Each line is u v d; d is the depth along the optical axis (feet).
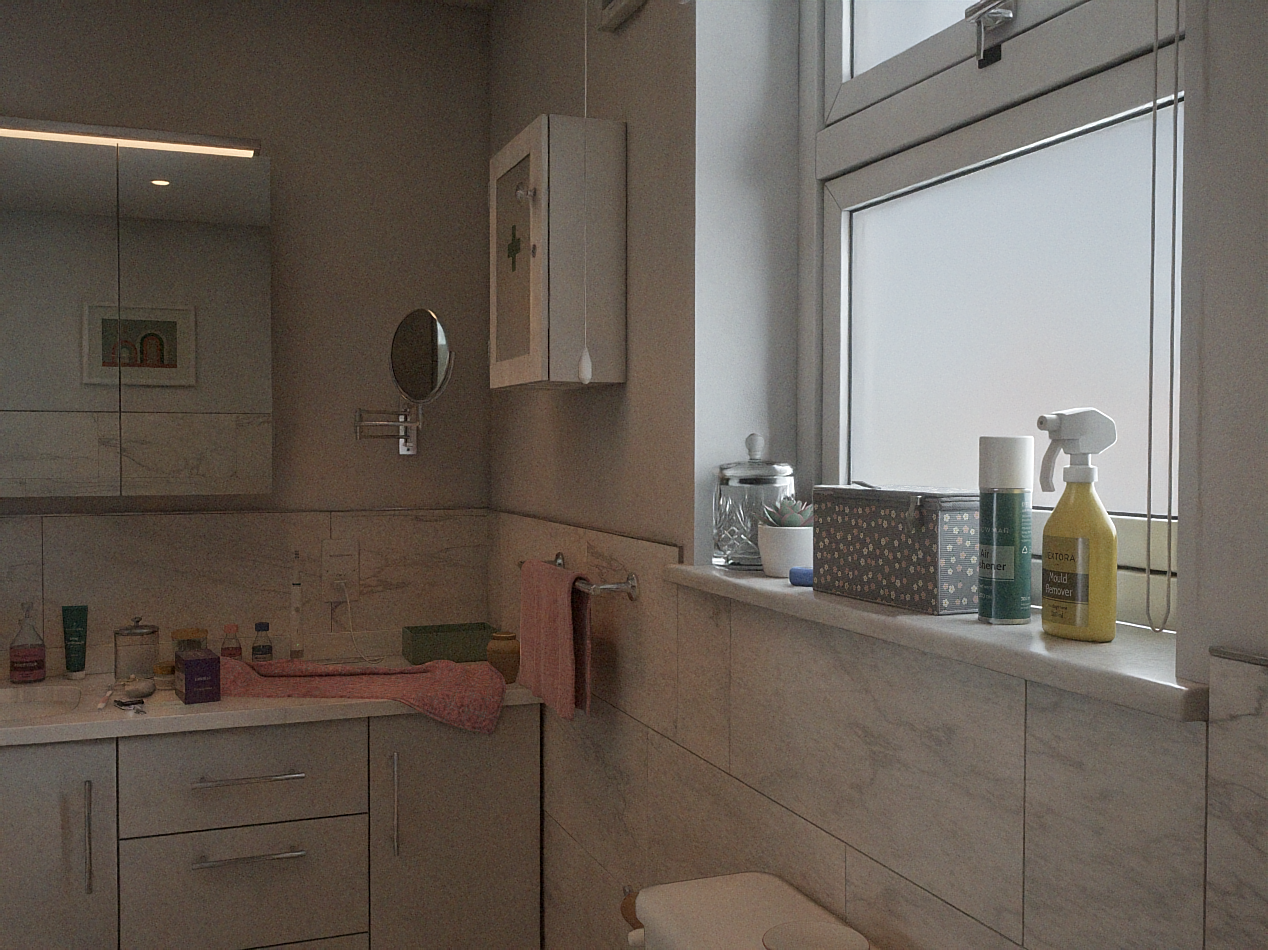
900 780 4.083
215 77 8.594
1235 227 2.823
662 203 6.088
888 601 4.321
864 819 4.297
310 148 8.849
